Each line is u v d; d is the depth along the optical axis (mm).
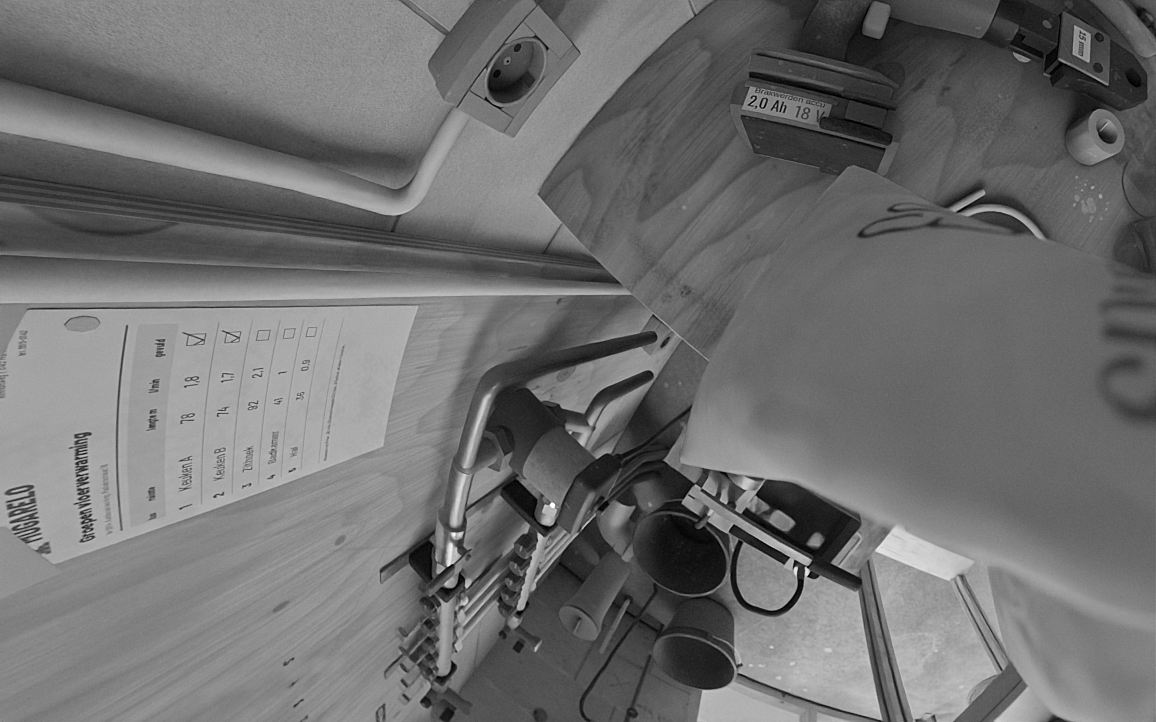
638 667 760
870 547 795
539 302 285
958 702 1370
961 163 338
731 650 889
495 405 267
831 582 1176
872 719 1242
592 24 166
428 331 136
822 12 239
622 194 249
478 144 133
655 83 249
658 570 820
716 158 273
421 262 112
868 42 305
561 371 400
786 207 294
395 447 108
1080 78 320
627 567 914
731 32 266
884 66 311
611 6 170
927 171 329
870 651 634
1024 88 354
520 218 217
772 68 212
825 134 231
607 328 480
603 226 245
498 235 199
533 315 284
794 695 1133
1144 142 405
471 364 205
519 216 215
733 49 268
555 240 283
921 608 1285
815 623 1160
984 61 340
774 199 291
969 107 337
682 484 1016
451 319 161
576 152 231
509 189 187
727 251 281
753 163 283
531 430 269
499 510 333
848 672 1203
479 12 71
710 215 275
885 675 556
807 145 248
